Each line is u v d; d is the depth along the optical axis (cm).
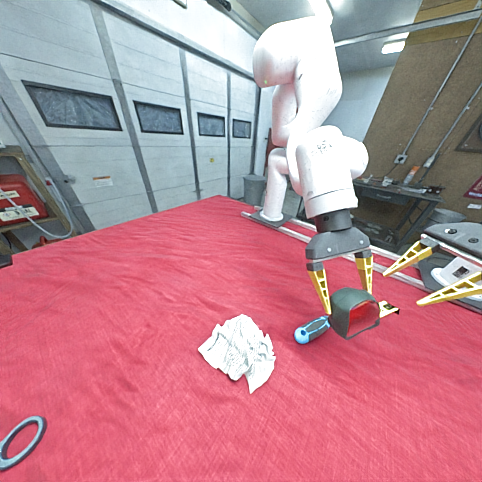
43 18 108.8
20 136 117.7
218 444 22.4
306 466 21.4
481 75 159.4
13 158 124.0
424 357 33.7
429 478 21.3
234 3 200.3
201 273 49.1
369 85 361.3
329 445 23.1
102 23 127.8
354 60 320.2
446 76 171.5
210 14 185.5
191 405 25.4
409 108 195.8
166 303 39.9
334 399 27.2
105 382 26.9
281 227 74.2
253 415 25.0
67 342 31.4
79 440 21.9
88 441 21.9
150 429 23.1
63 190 147.7
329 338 35.6
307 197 25.2
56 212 122.7
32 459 20.4
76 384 26.5
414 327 39.3
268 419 24.7
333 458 22.1
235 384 27.9
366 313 23.5
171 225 72.0
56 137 132.8
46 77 118.4
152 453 21.4
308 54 29.0
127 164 177.5
